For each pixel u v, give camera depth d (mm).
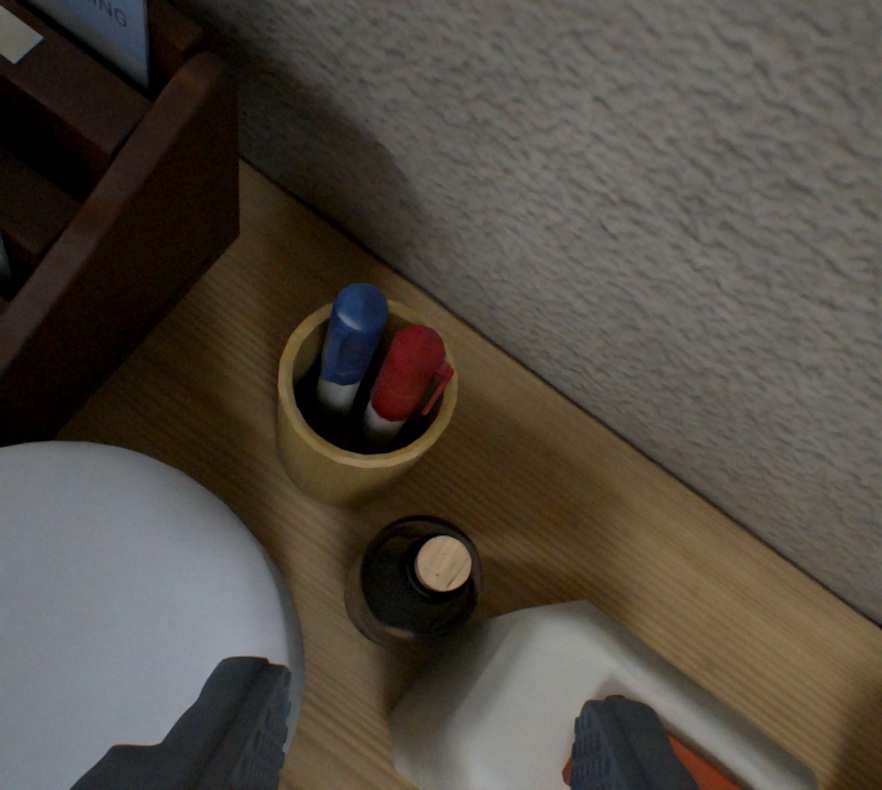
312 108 355
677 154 260
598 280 332
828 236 252
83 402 372
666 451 405
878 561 372
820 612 406
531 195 316
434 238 378
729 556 406
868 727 397
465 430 400
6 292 329
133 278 333
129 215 297
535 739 240
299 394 368
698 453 389
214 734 129
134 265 327
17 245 295
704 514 409
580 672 246
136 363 384
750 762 249
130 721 211
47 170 339
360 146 356
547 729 241
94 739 209
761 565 407
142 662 215
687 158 259
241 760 126
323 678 365
